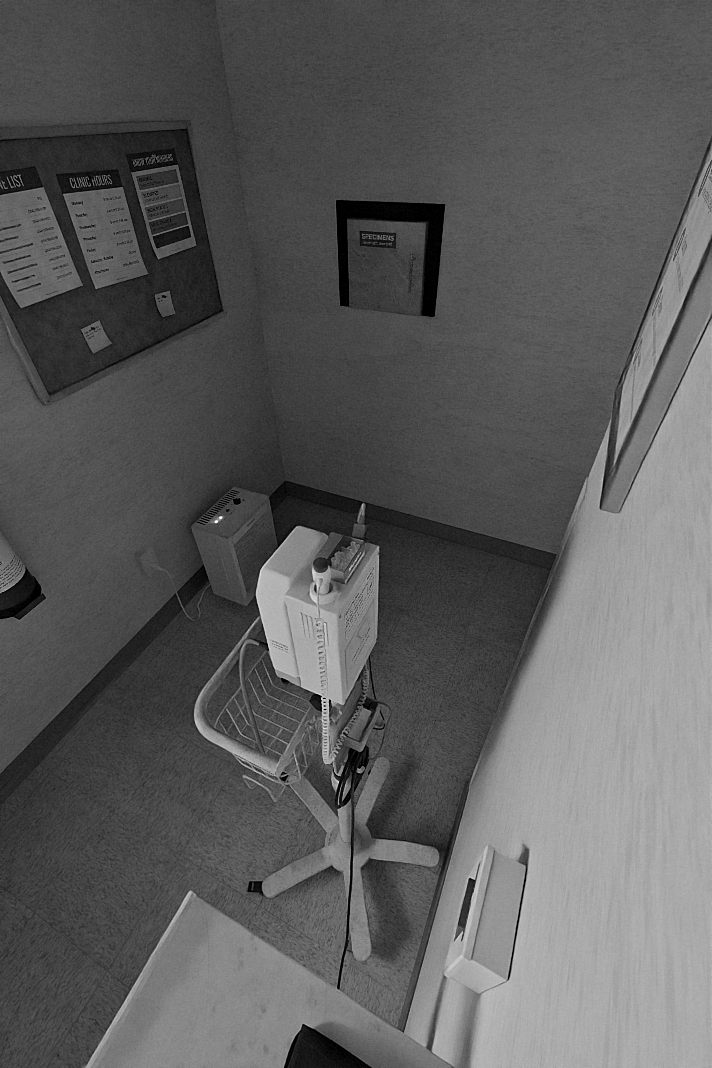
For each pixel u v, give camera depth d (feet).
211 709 6.168
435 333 6.283
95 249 4.597
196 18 4.947
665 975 0.431
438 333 6.266
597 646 1.095
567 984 0.658
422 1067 1.120
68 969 4.314
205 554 6.917
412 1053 1.137
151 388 5.744
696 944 0.400
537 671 2.117
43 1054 3.925
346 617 1.940
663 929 0.457
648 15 3.893
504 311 5.753
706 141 4.186
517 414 6.488
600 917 0.615
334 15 4.738
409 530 8.687
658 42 3.958
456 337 6.196
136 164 4.736
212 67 5.285
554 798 1.066
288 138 5.599
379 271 6.003
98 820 5.225
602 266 5.062
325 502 9.268
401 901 4.623
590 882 0.688
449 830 5.067
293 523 8.918
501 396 6.428
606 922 0.592
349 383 7.345
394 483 8.214
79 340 4.705
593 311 5.353
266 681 6.451
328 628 1.916
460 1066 1.206
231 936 1.308
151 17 4.522
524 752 1.757
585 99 4.347
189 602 7.534
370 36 4.719
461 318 6.021
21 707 5.315
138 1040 1.165
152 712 6.157
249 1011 1.198
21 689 5.252
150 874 4.840
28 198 3.959
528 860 1.140
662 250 4.770
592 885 0.676
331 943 4.403
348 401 7.563
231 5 5.046
